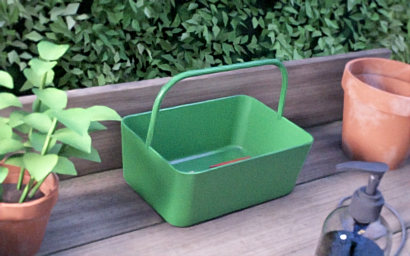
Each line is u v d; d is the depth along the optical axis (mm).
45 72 657
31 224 671
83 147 563
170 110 880
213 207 798
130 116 843
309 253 783
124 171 850
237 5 2427
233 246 773
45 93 574
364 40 2822
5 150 616
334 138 1064
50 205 675
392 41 3028
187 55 2389
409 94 1036
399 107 918
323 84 1055
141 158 802
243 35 2463
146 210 811
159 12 2181
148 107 867
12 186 713
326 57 1042
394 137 953
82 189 831
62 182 838
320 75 1041
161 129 883
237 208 831
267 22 2504
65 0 2043
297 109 1046
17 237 673
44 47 669
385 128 946
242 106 957
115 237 755
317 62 1022
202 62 2357
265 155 804
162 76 2309
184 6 2371
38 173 571
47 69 627
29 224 669
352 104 968
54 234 744
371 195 623
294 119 1053
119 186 850
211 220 813
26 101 760
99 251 729
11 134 636
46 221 693
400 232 852
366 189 627
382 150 970
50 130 575
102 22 2138
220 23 2445
